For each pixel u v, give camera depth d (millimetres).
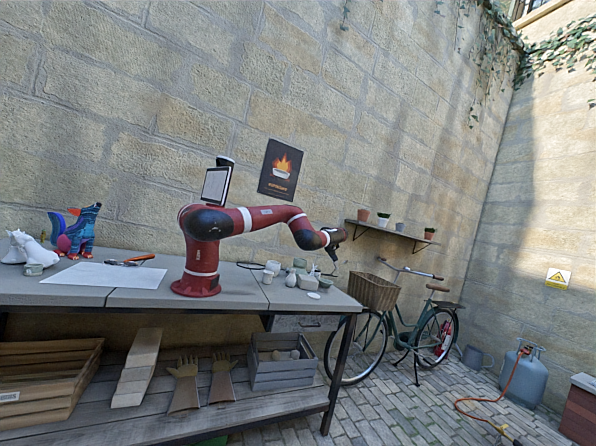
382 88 1878
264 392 1195
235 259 1507
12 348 948
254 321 1634
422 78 2074
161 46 1182
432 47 2078
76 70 1050
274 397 1177
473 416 1691
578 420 1675
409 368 2153
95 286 746
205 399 1070
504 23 2460
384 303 1527
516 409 1902
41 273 738
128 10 1106
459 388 2020
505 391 1949
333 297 1244
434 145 2273
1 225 1008
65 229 950
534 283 2292
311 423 1307
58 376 990
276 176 1555
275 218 874
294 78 1527
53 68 1016
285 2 1434
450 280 2735
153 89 1189
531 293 2298
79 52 1049
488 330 2557
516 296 2399
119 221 1201
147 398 1006
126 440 824
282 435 1197
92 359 984
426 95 2125
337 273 1925
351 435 1291
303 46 1523
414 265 2379
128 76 1138
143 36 1144
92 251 1073
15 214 1024
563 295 2100
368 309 1685
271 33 1421
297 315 1079
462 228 2704
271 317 1039
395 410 1568
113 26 1089
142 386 963
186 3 1207
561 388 2000
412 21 1928
